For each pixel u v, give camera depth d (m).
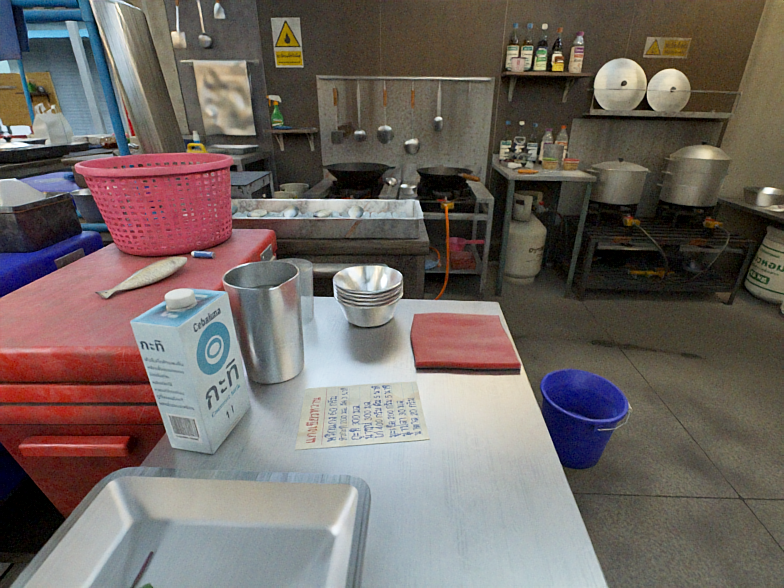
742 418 1.698
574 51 2.614
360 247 1.182
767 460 1.489
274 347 0.586
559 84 2.782
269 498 0.405
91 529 0.369
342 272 0.816
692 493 1.358
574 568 0.373
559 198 3.120
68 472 0.661
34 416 0.582
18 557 0.772
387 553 0.385
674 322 2.484
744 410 1.745
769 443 1.567
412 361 0.682
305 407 0.572
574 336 2.316
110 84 1.045
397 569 0.371
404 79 2.750
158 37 2.746
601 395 1.519
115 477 0.406
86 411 0.579
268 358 0.594
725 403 1.787
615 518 1.273
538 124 2.900
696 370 2.019
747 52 2.645
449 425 0.544
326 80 2.824
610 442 1.571
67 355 0.526
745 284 2.908
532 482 0.461
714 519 1.269
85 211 1.209
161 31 2.729
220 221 0.905
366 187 3.013
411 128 2.893
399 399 0.591
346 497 0.403
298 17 2.674
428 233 3.292
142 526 0.401
